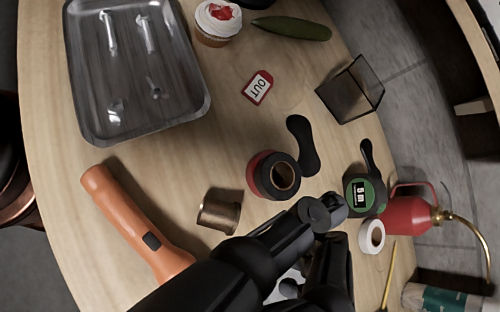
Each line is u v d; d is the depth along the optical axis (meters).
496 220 0.246
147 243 0.162
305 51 0.351
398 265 0.372
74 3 0.173
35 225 0.518
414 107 0.343
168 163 0.218
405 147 0.384
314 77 0.346
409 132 0.368
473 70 0.231
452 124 0.288
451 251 0.331
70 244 0.159
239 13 0.239
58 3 0.180
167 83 0.229
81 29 0.190
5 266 0.579
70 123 0.177
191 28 0.259
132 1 0.217
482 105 0.190
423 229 0.289
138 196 0.198
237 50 0.285
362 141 0.371
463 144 0.279
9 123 0.301
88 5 0.187
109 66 0.201
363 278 0.316
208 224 0.198
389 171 0.402
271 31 0.320
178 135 0.228
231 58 0.277
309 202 0.066
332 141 0.333
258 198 0.256
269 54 0.310
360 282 0.311
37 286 0.629
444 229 0.340
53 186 0.161
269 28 0.303
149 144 0.212
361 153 0.364
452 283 0.333
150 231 0.171
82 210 0.170
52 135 0.167
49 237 0.150
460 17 0.165
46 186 0.157
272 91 0.297
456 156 0.295
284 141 0.289
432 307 0.295
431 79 0.297
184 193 0.219
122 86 0.205
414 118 0.350
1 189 0.291
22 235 0.645
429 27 0.265
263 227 0.060
